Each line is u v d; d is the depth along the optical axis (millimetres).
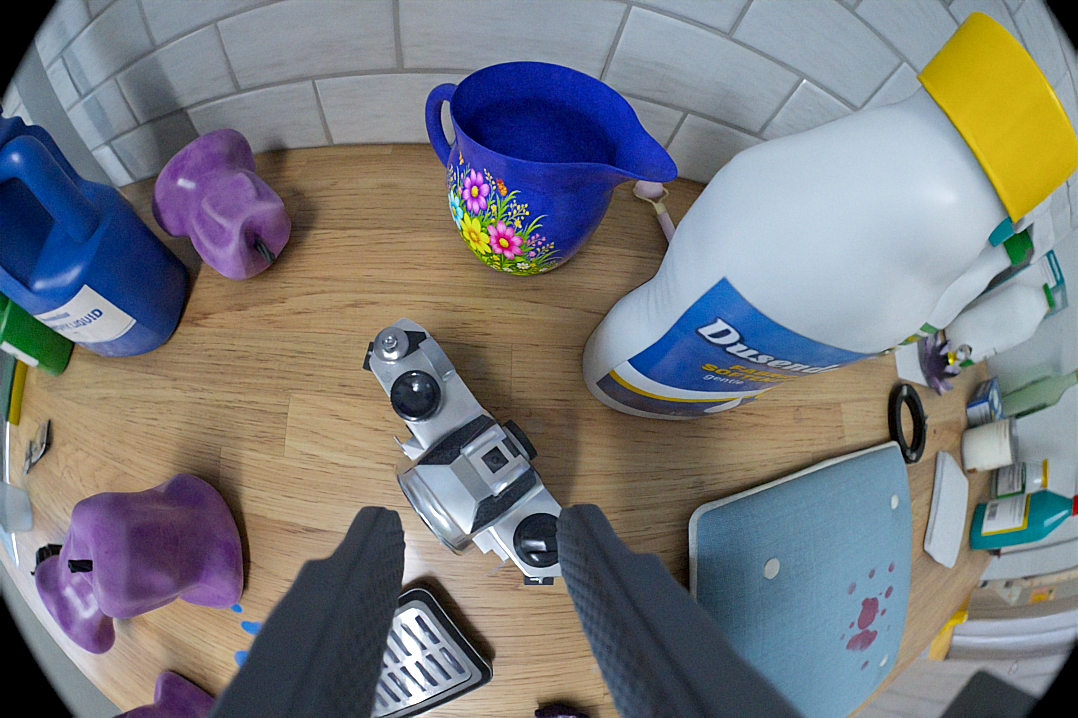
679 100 244
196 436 178
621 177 155
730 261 97
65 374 138
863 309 83
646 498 229
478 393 231
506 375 238
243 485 178
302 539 178
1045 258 193
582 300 266
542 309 258
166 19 83
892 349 280
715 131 269
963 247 52
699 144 286
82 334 116
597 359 211
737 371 146
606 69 224
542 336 251
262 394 200
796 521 206
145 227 145
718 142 281
